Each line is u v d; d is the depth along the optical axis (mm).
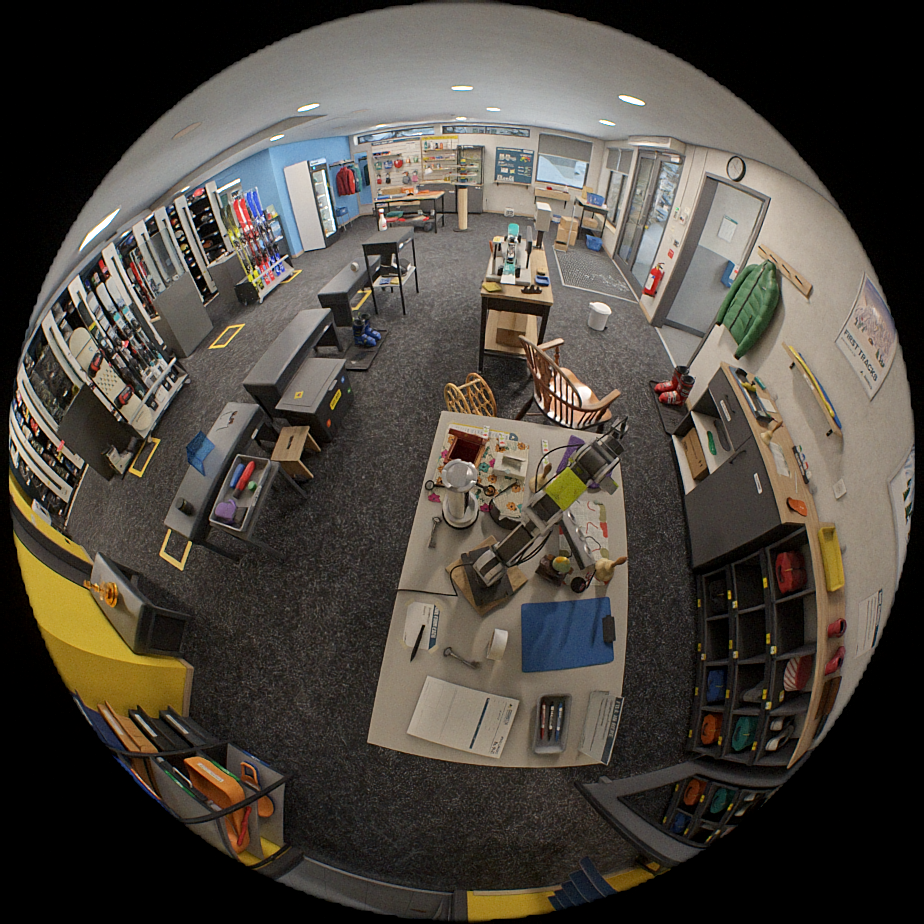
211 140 1026
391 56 525
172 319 2431
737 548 1146
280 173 3083
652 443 2127
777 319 1103
